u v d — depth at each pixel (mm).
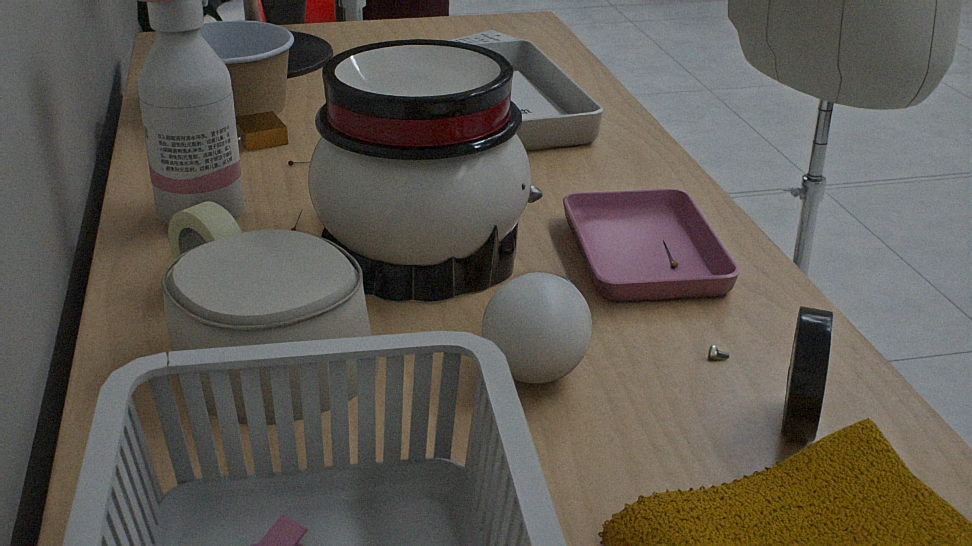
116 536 425
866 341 652
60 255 741
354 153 668
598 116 895
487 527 470
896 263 2649
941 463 554
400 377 510
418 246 668
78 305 791
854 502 495
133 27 1373
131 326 661
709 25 4346
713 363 631
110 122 1065
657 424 580
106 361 628
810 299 694
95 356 633
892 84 1404
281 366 499
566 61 1098
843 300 2495
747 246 756
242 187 834
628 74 3831
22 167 648
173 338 588
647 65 3917
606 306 685
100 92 1015
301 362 497
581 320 586
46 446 640
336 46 1135
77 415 584
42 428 634
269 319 555
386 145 651
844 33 1384
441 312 678
